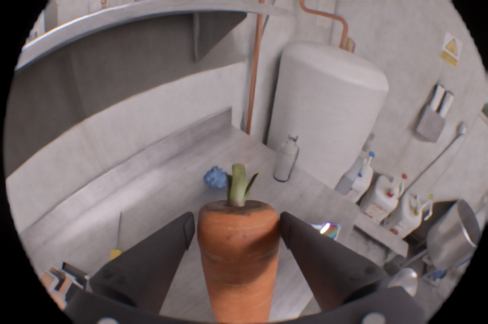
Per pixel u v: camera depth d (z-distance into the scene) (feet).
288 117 2.274
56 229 0.891
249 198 1.645
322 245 0.227
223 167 1.902
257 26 1.751
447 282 1.974
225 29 1.184
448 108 2.074
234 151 2.100
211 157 1.994
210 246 0.318
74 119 0.905
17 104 0.388
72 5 0.452
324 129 2.002
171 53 1.358
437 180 2.886
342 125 1.896
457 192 2.357
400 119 3.322
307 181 1.850
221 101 2.185
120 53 0.997
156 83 1.406
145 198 1.492
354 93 1.630
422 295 2.142
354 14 2.927
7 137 0.349
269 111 3.212
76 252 0.865
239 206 0.391
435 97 2.264
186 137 1.971
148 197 1.507
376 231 3.417
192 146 2.098
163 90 1.502
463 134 1.912
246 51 2.037
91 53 0.799
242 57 2.046
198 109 1.966
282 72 2.191
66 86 0.741
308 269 0.220
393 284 2.271
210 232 0.325
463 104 1.778
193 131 2.012
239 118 2.644
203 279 1.047
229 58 1.907
